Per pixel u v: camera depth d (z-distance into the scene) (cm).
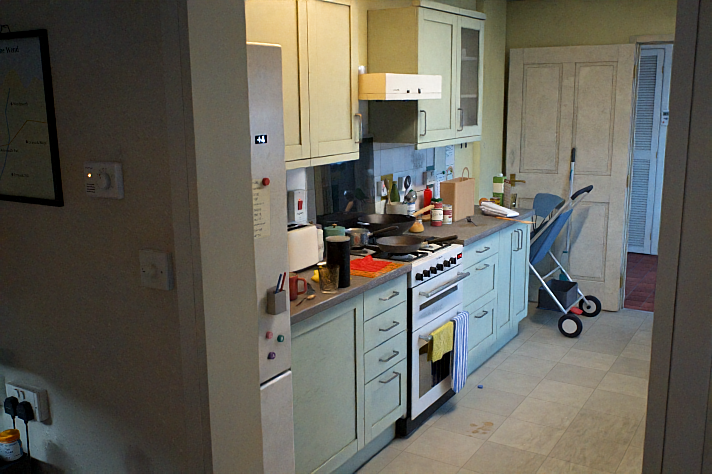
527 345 483.9
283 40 282.8
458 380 375.4
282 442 249.2
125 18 157.1
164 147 157.6
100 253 175.9
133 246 168.9
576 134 543.9
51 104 174.6
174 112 152.0
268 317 235.6
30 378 202.3
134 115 161.0
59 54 171.1
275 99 227.8
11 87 182.1
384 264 328.8
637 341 489.1
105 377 183.6
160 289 166.5
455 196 435.9
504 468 325.4
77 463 197.2
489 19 523.6
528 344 485.8
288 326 245.6
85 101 169.0
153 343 171.2
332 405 291.2
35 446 207.1
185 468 173.0
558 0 544.3
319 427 284.4
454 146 503.3
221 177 158.4
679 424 107.5
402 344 338.3
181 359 166.9
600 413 380.0
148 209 163.9
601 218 546.7
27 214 189.3
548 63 544.3
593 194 545.7
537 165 561.6
